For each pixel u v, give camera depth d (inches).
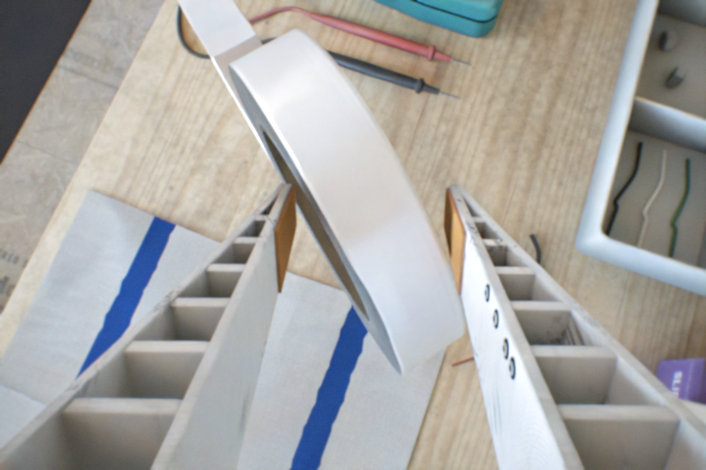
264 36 17.36
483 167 16.33
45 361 15.05
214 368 3.58
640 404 3.49
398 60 17.14
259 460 14.45
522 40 17.28
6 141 52.84
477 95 16.86
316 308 15.37
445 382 14.94
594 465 3.30
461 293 5.97
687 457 3.11
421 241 6.28
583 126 16.61
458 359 15.07
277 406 14.79
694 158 16.19
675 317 15.30
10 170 52.36
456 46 17.24
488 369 4.59
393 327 6.64
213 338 3.85
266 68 6.77
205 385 3.40
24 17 55.89
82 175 16.34
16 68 54.60
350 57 16.83
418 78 17.00
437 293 6.62
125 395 3.81
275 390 14.88
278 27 17.43
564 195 16.12
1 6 56.20
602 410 3.21
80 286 15.53
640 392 3.48
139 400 3.28
